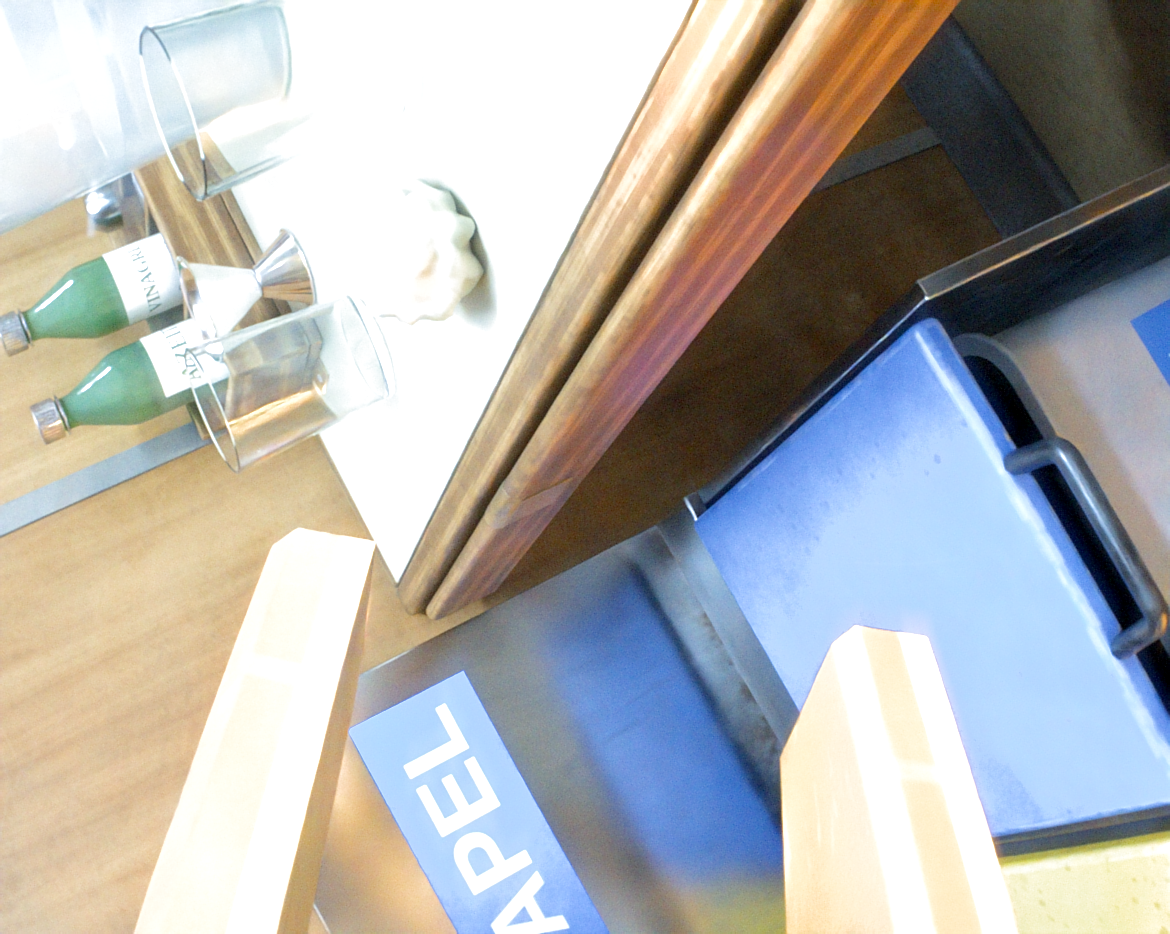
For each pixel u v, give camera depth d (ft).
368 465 2.711
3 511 2.799
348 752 2.803
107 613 2.801
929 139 3.910
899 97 3.946
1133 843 2.036
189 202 2.766
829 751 0.376
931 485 2.123
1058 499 3.400
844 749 0.363
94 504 2.873
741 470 2.793
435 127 1.696
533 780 2.894
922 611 2.291
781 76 1.078
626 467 3.265
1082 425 2.197
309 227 2.388
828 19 1.000
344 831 2.743
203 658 2.828
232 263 2.746
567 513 3.181
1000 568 2.050
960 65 4.069
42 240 3.042
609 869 2.870
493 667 2.957
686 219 1.302
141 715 2.748
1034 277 2.456
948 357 1.998
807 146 1.238
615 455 3.268
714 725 3.052
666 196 1.309
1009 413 3.434
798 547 2.579
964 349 2.262
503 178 1.581
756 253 1.498
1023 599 2.028
